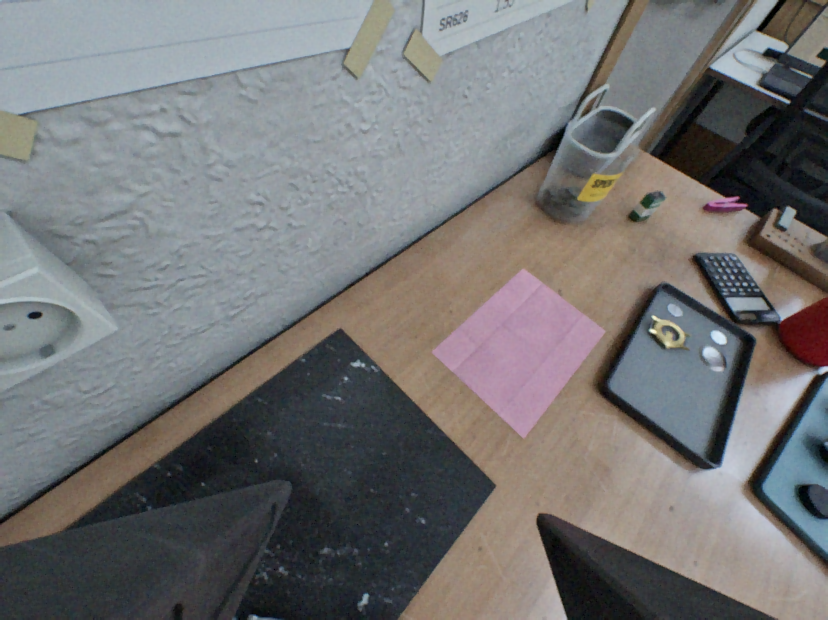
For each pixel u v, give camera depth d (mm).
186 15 155
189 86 174
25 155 147
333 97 237
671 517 320
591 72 538
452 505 298
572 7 380
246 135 211
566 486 322
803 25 1558
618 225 529
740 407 391
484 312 411
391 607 257
